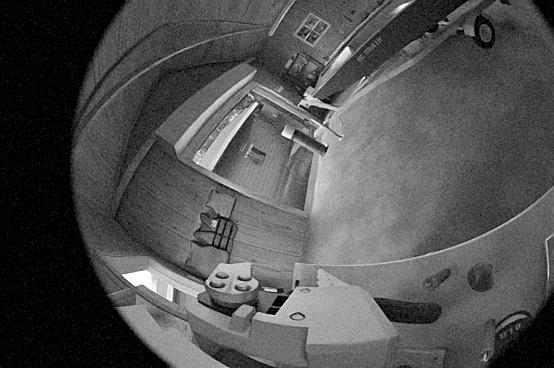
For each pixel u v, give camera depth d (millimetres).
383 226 1241
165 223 1014
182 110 1460
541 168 239
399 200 1235
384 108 2042
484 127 738
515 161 453
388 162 1559
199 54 2115
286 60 4052
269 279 1572
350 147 2369
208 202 1526
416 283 183
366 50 1244
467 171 794
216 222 1500
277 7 2517
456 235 680
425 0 649
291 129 2766
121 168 638
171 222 1088
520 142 428
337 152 2662
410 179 1233
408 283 195
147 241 683
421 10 769
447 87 1173
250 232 1805
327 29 3265
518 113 446
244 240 1687
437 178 1004
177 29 1048
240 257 1517
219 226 1502
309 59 3711
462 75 1012
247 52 3410
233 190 1928
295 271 508
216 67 2739
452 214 777
